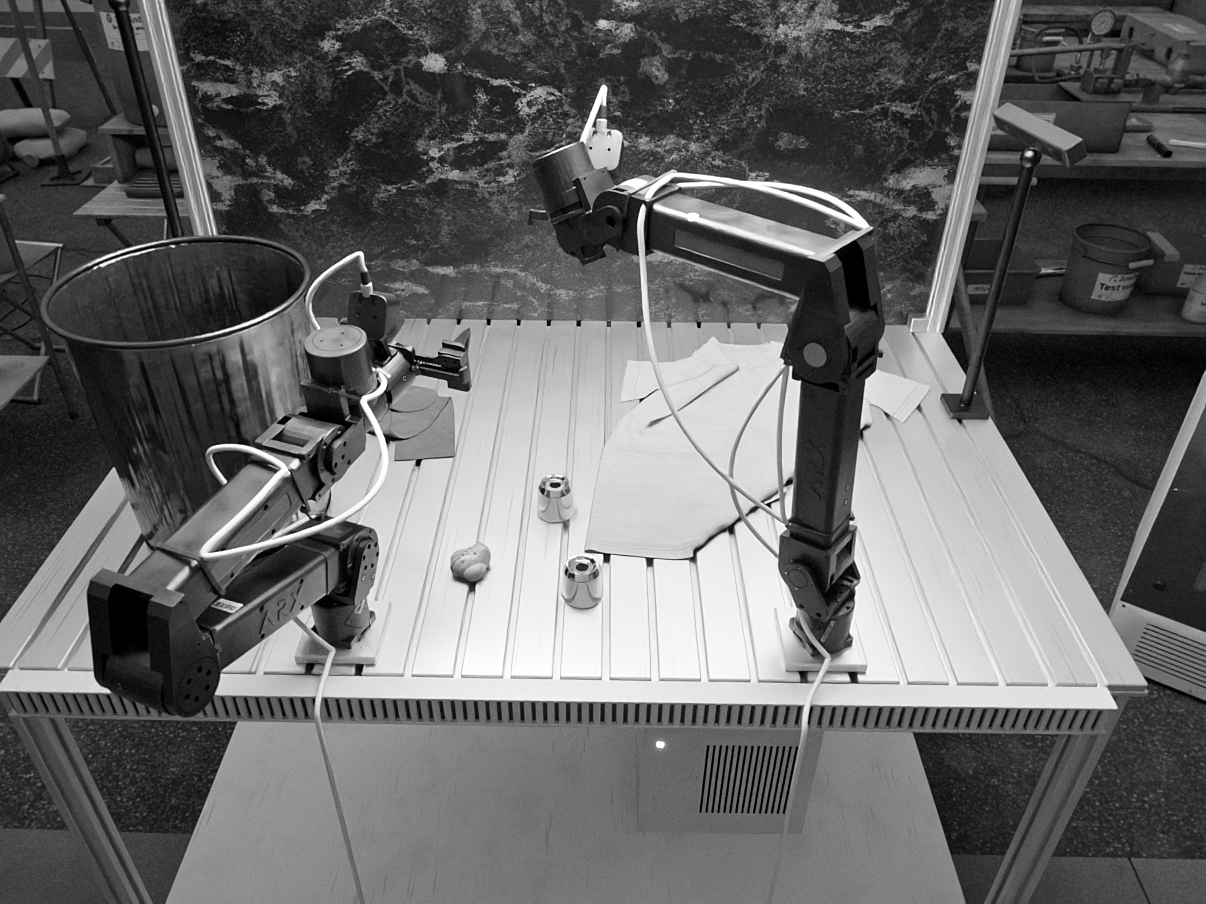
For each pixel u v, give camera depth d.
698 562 1.206
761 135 1.548
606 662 1.084
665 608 1.138
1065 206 4.762
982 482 1.349
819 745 1.505
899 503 1.308
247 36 1.471
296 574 0.940
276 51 1.483
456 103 1.525
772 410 1.496
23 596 1.145
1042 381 3.354
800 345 0.876
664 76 1.498
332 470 0.935
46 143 5.130
